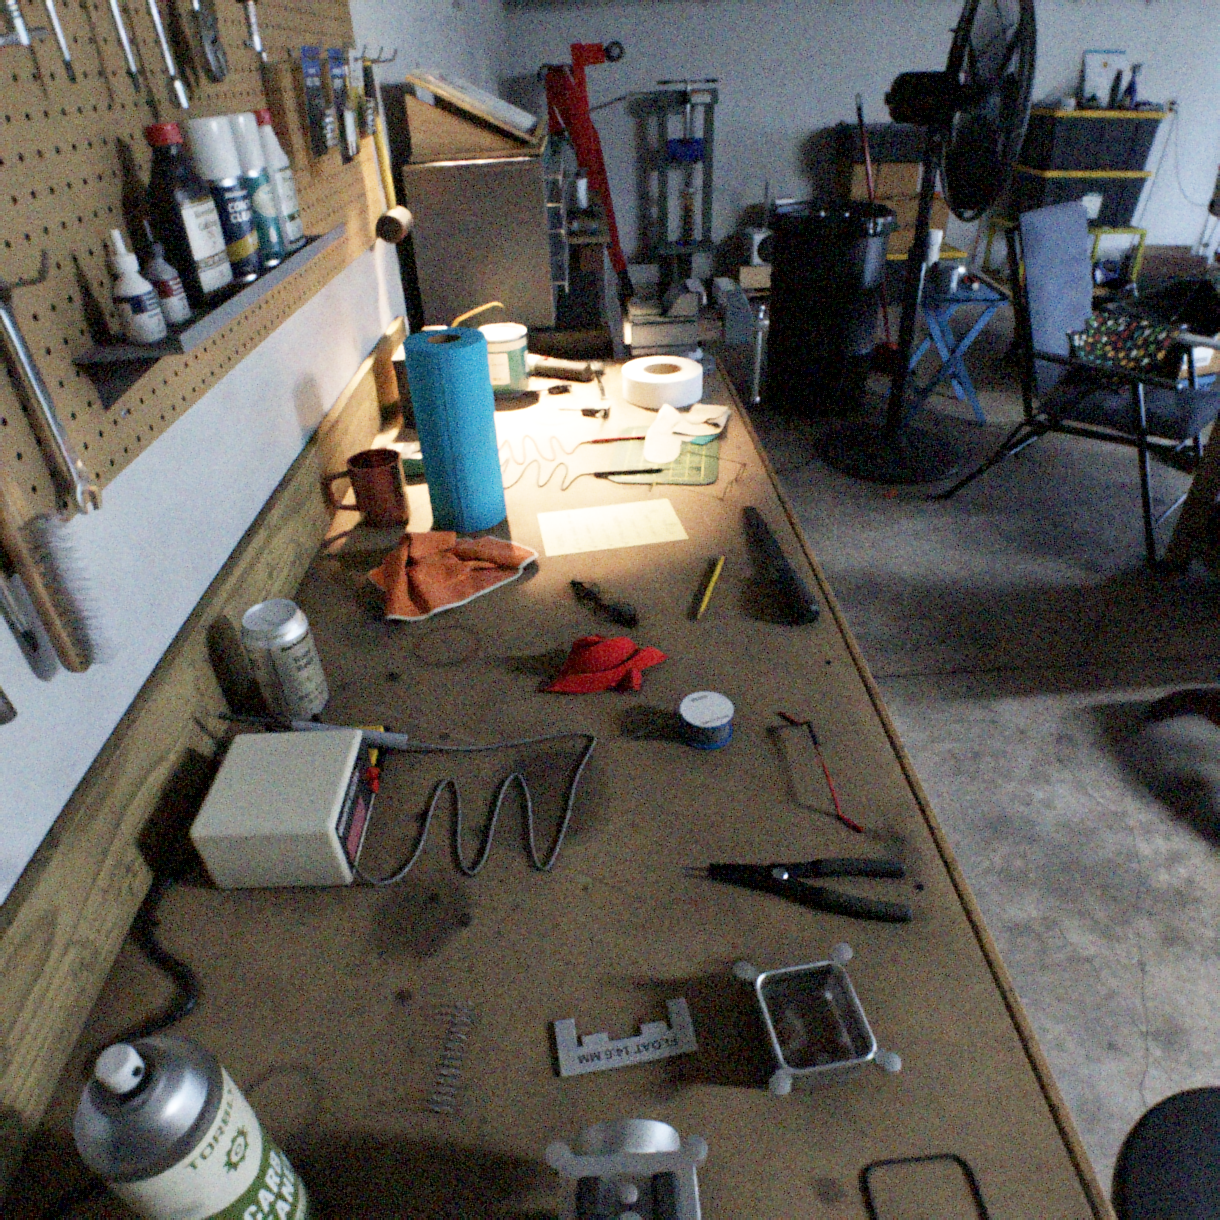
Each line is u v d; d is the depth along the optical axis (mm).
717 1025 567
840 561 2786
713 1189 480
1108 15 4950
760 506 1212
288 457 1109
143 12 709
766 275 5480
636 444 1413
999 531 2915
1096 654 2310
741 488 1263
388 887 676
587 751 801
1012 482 3237
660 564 1086
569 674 883
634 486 1283
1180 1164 707
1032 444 3539
